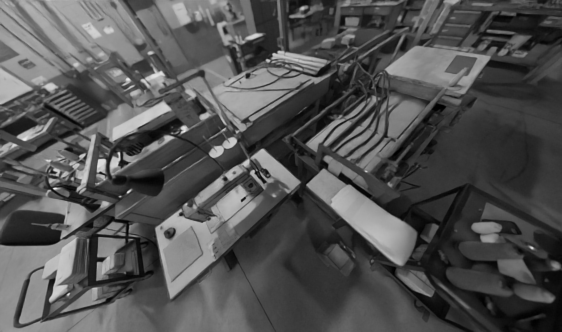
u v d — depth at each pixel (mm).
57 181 933
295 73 1511
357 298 1103
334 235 1388
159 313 1255
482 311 555
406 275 906
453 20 2333
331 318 1064
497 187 1361
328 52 1968
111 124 3814
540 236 642
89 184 842
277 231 1501
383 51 3444
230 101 1395
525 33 2278
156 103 1751
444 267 658
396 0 2923
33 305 1453
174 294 714
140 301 1332
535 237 644
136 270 1336
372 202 638
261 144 1472
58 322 1326
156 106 1611
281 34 2002
